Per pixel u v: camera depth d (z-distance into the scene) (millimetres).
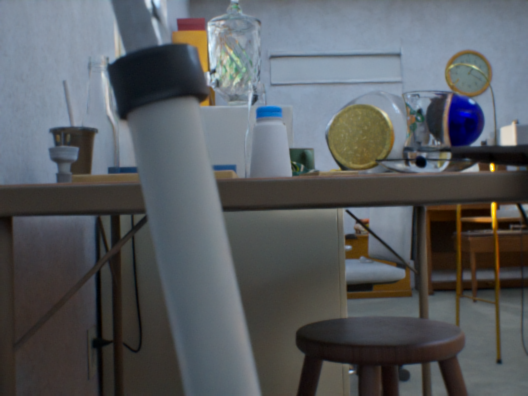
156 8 325
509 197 750
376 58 5384
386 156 1039
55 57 1272
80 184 733
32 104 1119
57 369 1224
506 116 5434
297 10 5386
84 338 1441
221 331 309
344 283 1606
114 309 1429
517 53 5457
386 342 1025
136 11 320
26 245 1066
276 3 5380
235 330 314
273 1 5380
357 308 4410
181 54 315
